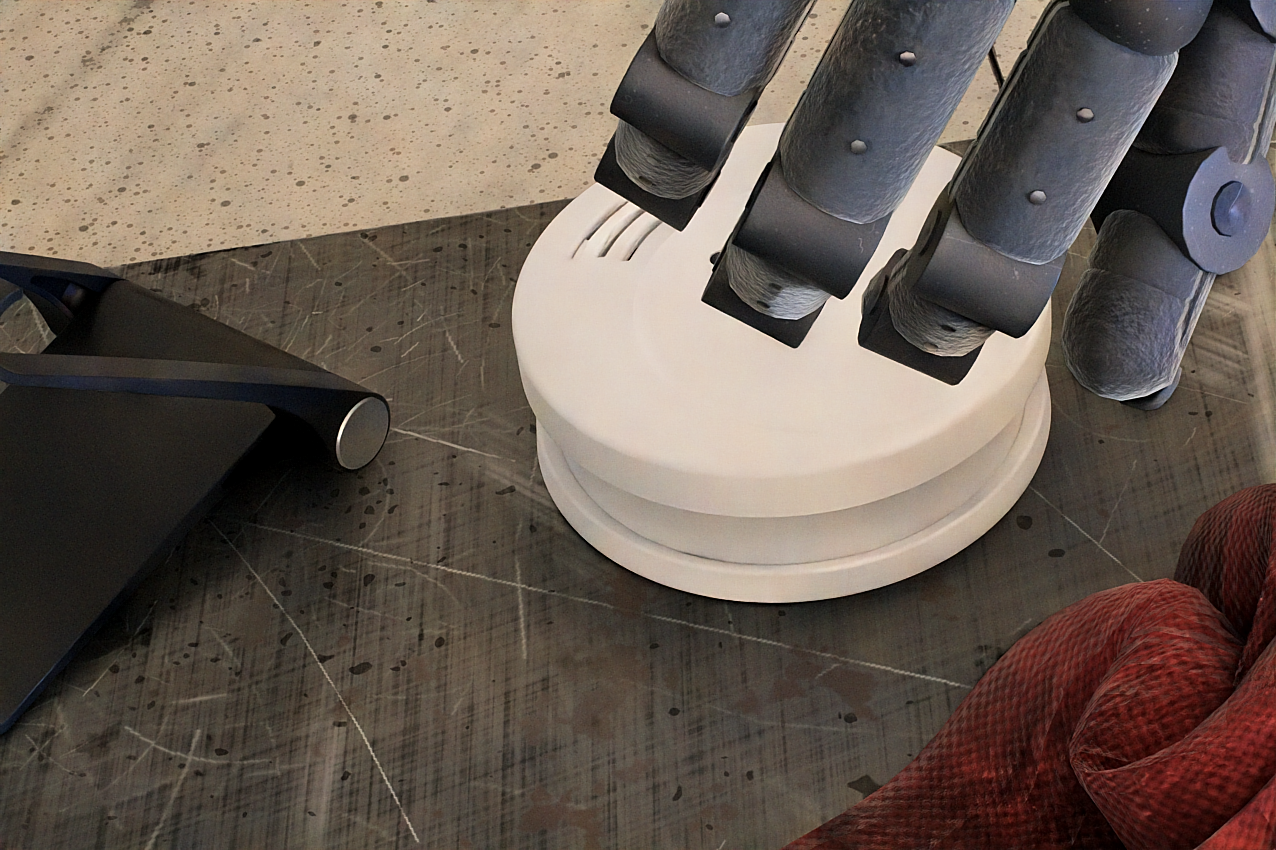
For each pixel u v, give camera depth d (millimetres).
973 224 373
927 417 478
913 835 451
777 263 382
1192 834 401
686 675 486
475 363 553
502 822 466
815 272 379
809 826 458
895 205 376
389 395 548
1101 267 380
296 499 529
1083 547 498
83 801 479
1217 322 538
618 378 493
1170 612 441
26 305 582
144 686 498
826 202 372
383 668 495
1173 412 521
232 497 532
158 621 509
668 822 462
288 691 493
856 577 492
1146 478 509
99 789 481
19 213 2043
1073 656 448
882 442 474
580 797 468
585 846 460
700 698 481
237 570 517
